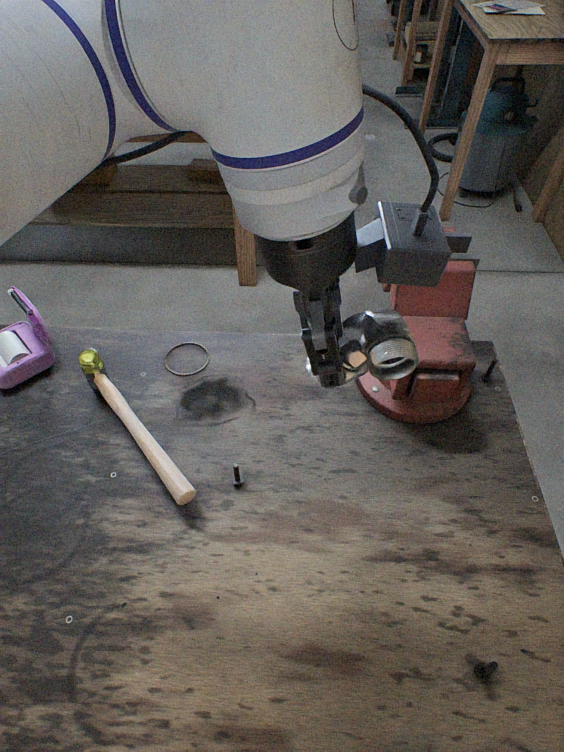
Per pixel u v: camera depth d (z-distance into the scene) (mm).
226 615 576
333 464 705
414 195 2954
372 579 598
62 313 2335
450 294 688
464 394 756
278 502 669
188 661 546
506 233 2662
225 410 775
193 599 589
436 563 608
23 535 649
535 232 2660
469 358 646
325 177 285
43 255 2657
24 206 229
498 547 619
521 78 2503
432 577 597
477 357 834
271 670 537
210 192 2640
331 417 760
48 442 746
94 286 2465
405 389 693
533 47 2085
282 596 588
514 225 2710
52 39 226
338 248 339
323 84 248
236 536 639
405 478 687
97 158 275
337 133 269
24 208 230
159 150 3464
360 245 359
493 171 2718
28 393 811
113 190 2677
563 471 1702
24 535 649
